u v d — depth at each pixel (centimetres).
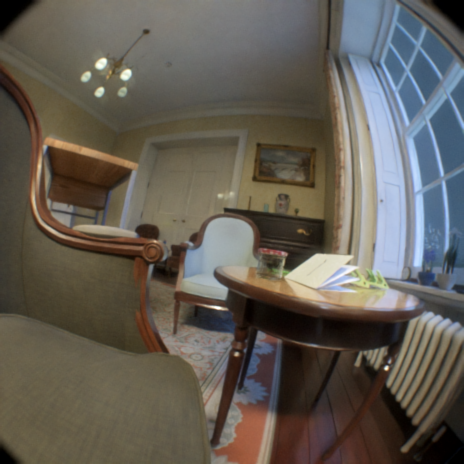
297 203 312.4
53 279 30.9
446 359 25.4
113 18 101.9
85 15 71.5
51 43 88.9
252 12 121.5
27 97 19.7
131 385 20.1
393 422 34.3
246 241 176.8
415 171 100.8
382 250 111.3
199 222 389.8
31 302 27.2
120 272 36.9
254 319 36.6
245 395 69.5
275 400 66.2
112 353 28.1
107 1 63.8
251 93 302.8
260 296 31.2
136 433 11.9
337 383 76.9
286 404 63.5
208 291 120.1
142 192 417.9
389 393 56.0
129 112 376.5
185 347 108.3
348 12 65.2
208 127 367.7
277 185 323.0
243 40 176.5
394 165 110.9
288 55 192.1
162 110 377.7
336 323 27.9
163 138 391.9
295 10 105.0
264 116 339.8
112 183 110.4
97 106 327.2
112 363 23.5
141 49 185.3
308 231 262.9
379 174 114.2
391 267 107.5
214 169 392.6
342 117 135.1
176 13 121.9
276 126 332.1
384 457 18.0
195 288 120.9
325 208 286.6
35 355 14.8
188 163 409.6
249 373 89.2
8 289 22.9
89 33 112.9
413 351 46.4
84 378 16.7
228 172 385.4
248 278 42.7
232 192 339.9
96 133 374.4
